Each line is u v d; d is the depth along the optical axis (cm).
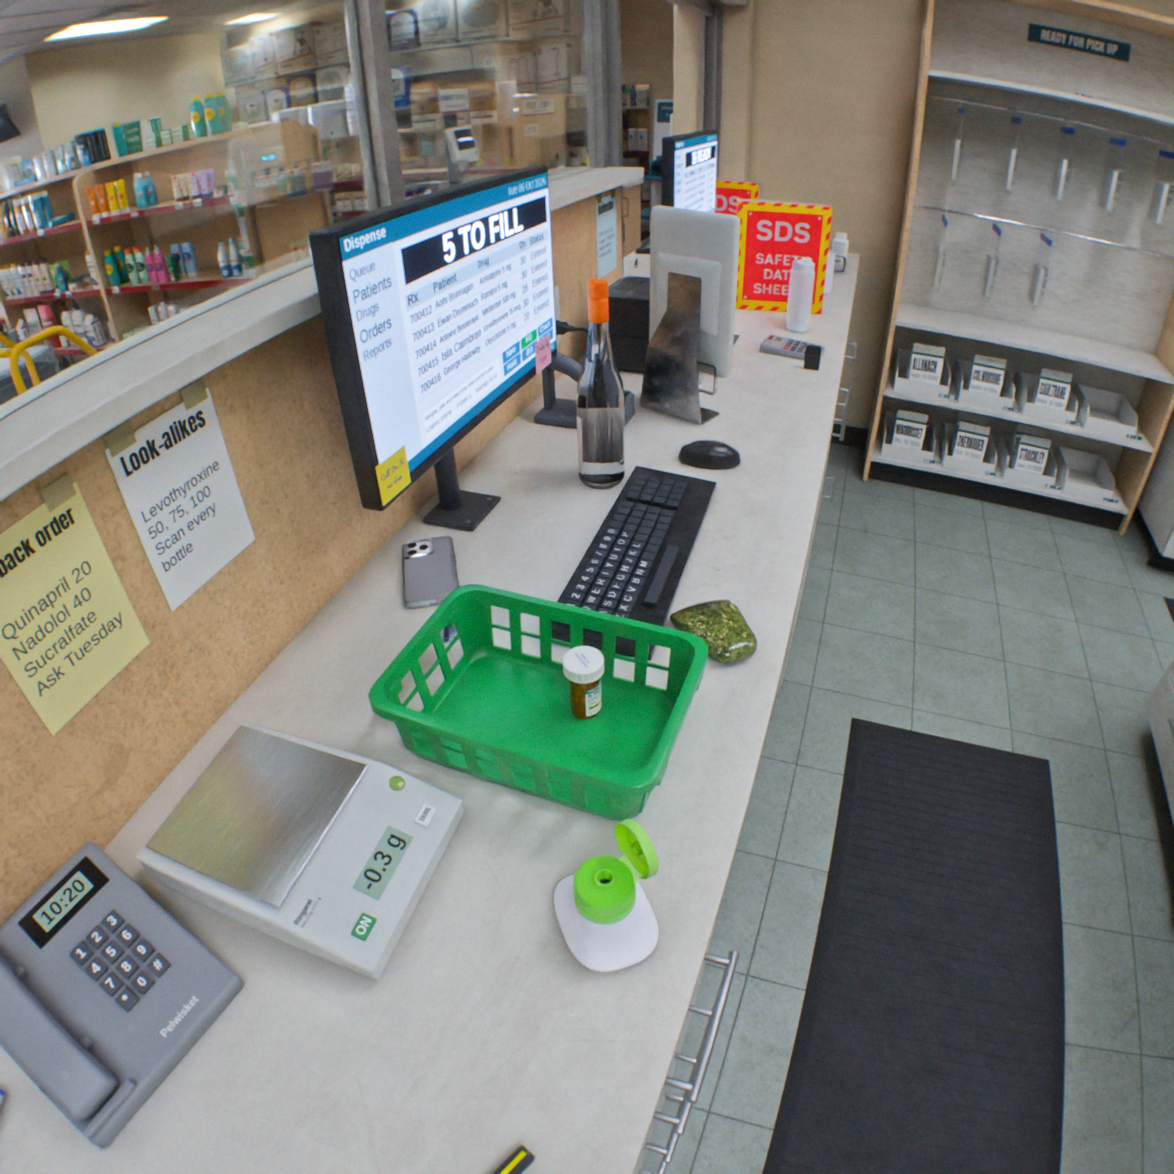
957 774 177.8
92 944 51.2
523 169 95.9
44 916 51.4
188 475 68.1
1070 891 148.4
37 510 52.3
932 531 269.6
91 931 51.9
